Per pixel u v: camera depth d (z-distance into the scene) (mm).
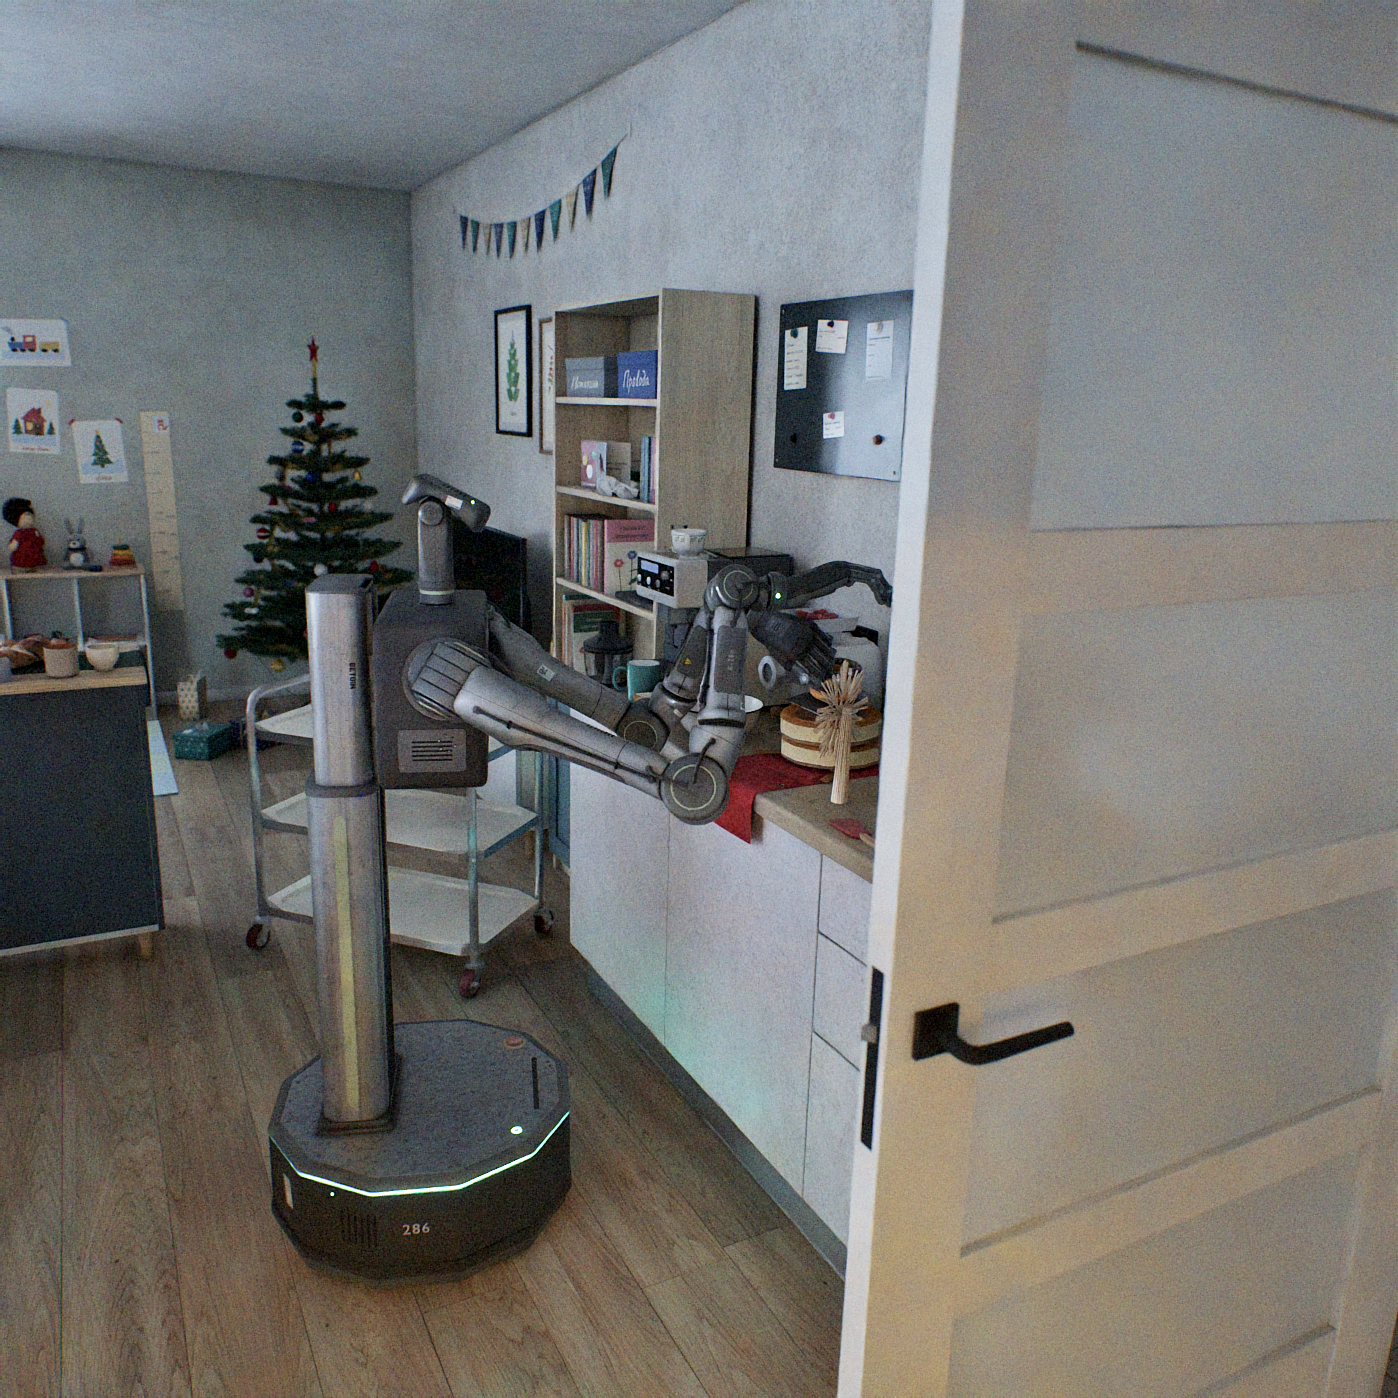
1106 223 1071
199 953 3423
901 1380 1281
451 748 1988
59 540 5704
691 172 3424
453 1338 2049
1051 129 996
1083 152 1040
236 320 5851
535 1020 3109
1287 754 1382
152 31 3499
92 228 5477
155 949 3439
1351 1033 1592
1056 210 1018
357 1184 2058
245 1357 1995
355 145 5008
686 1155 2568
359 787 2047
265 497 6103
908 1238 1233
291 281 5928
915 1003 1158
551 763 4002
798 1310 2137
